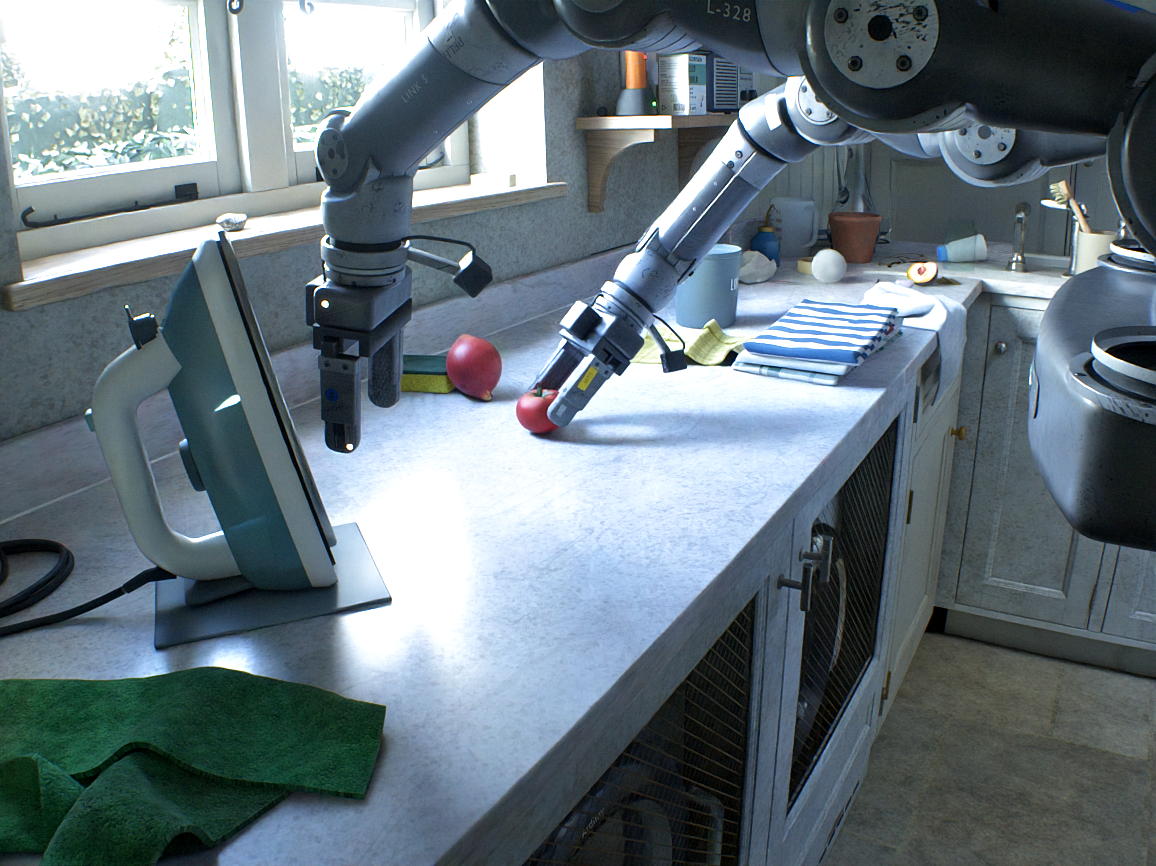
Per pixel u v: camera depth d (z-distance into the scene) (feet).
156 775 1.516
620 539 2.526
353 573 2.345
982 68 1.172
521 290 5.066
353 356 2.260
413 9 4.973
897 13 1.206
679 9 1.455
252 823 1.485
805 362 3.845
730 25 1.414
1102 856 4.784
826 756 4.359
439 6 5.049
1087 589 6.379
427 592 2.270
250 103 4.030
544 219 5.293
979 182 2.413
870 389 3.760
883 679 5.417
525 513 2.707
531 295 5.158
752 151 2.905
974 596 6.886
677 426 3.396
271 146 4.184
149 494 2.102
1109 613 6.332
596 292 5.775
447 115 1.943
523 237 5.140
